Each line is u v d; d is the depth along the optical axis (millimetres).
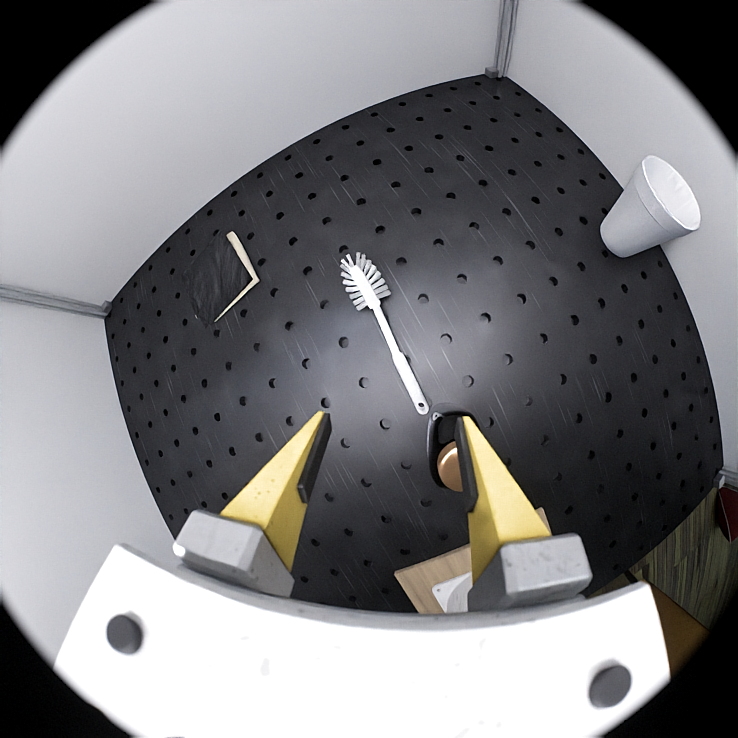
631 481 254
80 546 213
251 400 349
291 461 72
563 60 165
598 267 270
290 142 346
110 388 397
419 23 182
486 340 298
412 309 314
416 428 311
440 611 288
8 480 146
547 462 281
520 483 286
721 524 623
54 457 238
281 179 352
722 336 181
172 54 120
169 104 183
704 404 225
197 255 376
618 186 256
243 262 347
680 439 236
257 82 218
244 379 352
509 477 62
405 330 315
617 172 244
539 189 284
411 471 310
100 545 245
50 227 199
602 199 264
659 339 249
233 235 355
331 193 336
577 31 100
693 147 95
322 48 200
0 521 108
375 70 260
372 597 315
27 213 148
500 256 295
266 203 355
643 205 163
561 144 273
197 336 370
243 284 344
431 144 312
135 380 398
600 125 210
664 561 831
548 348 284
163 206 328
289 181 349
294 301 341
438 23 182
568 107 236
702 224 148
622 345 263
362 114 332
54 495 212
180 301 379
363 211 327
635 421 257
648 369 253
